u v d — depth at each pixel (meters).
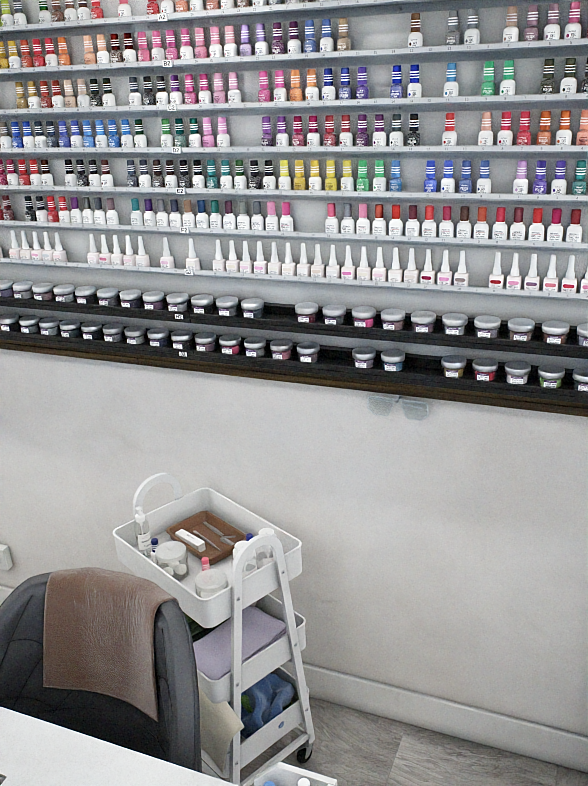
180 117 1.802
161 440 2.222
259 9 1.589
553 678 2.025
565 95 1.437
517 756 2.146
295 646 1.965
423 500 1.965
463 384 1.683
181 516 2.141
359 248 1.760
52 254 2.068
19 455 2.476
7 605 1.607
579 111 1.483
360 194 1.659
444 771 2.113
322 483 2.064
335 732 2.252
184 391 2.121
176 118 1.781
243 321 1.833
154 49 1.725
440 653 2.136
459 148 1.546
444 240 1.629
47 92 1.883
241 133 1.760
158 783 1.233
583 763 2.075
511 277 1.619
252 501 2.181
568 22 1.409
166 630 1.485
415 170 1.644
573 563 1.872
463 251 1.645
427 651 2.151
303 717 2.087
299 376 1.932
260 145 1.754
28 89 1.893
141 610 1.539
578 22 1.427
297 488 2.103
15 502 2.573
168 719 1.475
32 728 1.348
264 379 1.981
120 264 1.987
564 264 1.603
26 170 2.001
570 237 1.544
